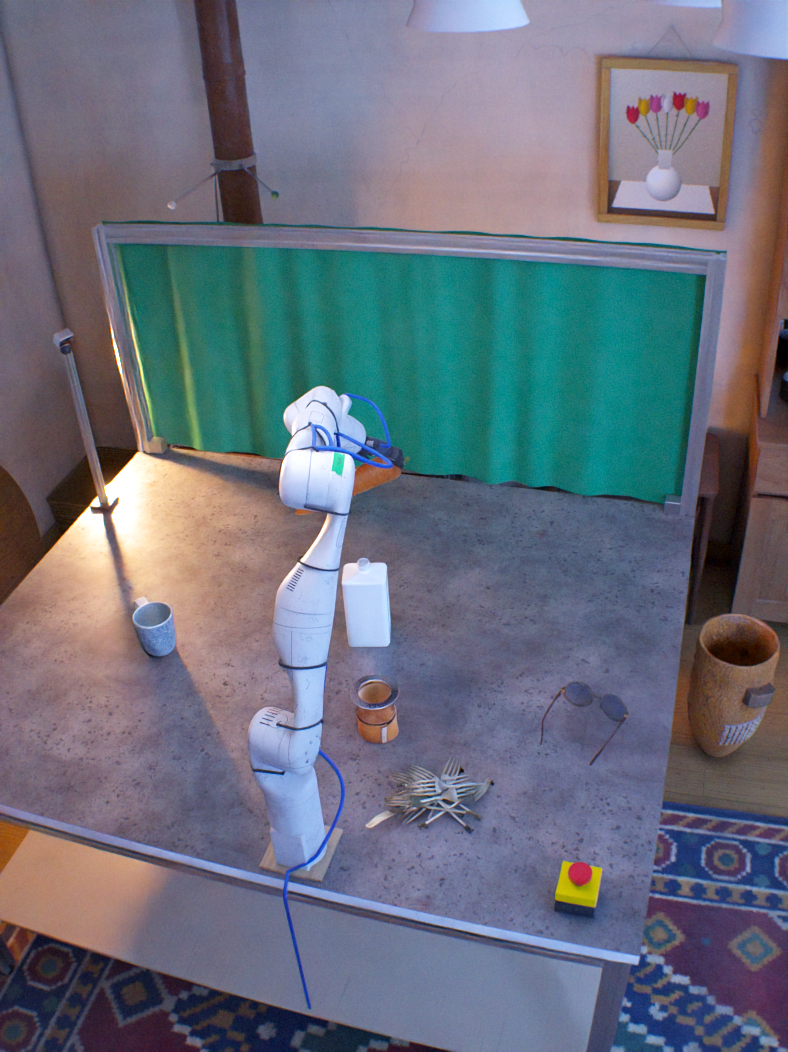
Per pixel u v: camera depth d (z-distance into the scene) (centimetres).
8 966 248.7
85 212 363.6
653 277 225.6
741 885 258.3
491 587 235.1
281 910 237.9
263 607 234.8
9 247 354.7
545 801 183.8
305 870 173.9
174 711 209.1
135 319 275.4
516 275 235.5
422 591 235.7
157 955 229.1
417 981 220.1
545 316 238.9
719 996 232.7
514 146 305.9
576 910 162.7
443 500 265.2
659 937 248.4
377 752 196.6
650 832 175.9
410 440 272.2
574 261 222.8
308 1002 192.4
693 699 283.1
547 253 224.6
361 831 181.3
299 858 172.2
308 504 150.7
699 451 240.4
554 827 178.8
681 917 252.5
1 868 279.5
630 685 206.2
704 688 276.2
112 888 245.3
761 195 291.6
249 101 321.3
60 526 395.7
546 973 219.1
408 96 306.0
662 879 262.6
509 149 307.0
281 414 279.5
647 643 216.0
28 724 208.2
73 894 244.2
